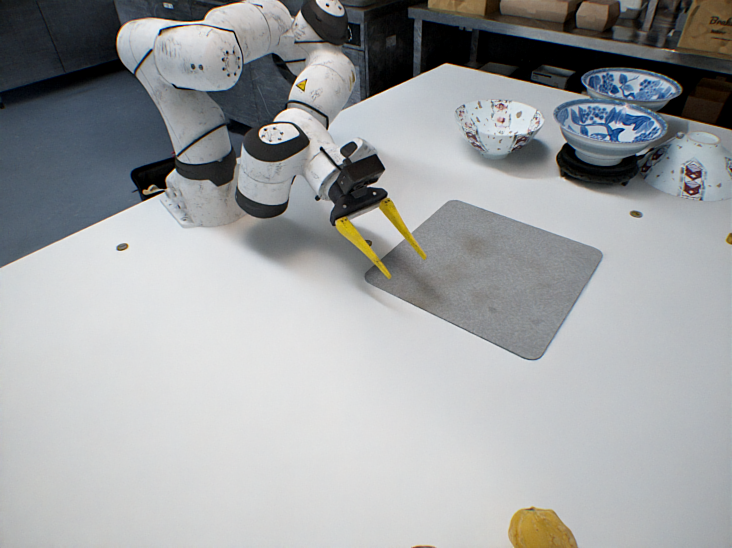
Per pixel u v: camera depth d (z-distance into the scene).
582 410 0.684
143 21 0.873
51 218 2.518
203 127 0.935
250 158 0.826
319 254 0.968
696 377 0.722
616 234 0.997
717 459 0.623
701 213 1.048
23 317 0.851
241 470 0.628
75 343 0.802
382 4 2.115
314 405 0.701
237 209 1.061
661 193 1.113
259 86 2.739
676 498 0.587
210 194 1.015
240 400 0.710
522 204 1.090
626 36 1.672
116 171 2.890
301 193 1.147
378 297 0.870
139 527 0.575
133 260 0.967
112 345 0.797
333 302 0.863
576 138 1.073
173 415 0.693
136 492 0.608
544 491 0.598
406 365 0.752
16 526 0.578
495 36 2.503
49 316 0.851
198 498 0.601
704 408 0.681
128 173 2.867
